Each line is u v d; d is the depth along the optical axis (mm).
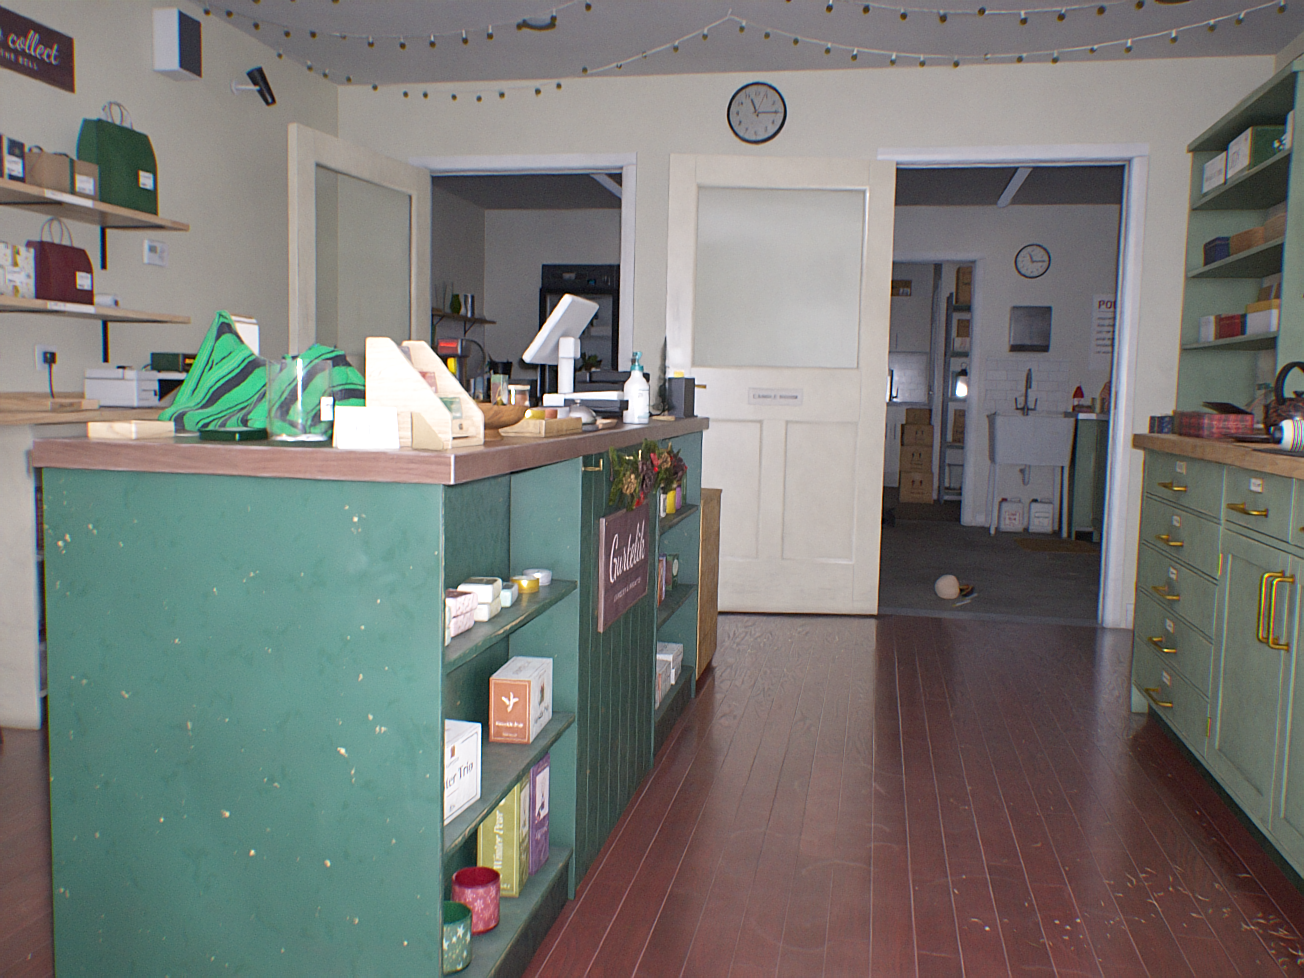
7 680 3141
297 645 1484
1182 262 4711
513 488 2131
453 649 1547
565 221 9024
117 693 1545
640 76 5104
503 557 2110
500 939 1800
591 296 8734
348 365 1777
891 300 12017
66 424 3649
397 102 5347
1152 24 4234
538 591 1995
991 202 8230
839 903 2189
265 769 1509
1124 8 4068
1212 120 4644
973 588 5475
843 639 4520
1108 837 2548
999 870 2358
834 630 4687
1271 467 2298
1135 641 3551
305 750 1494
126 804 1557
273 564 1481
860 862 2382
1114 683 3924
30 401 3167
